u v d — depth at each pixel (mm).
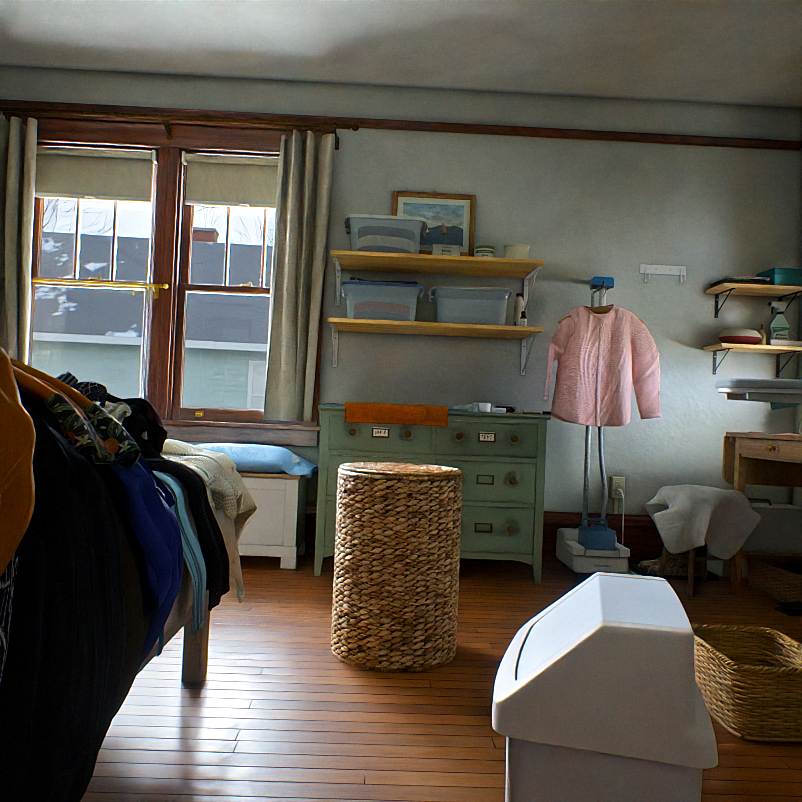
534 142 3825
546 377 3807
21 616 710
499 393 3798
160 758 1487
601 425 3457
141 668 1454
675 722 773
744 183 3852
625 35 3219
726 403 3830
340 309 3783
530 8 3039
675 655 783
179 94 3779
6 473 629
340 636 2129
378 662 2043
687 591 3125
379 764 1500
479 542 3230
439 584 2092
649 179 3838
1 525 602
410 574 2055
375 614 2048
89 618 808
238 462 3265
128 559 970
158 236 3745
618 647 799
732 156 3853
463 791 1406
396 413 3164
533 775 825
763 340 3767
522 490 3239
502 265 3514
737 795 1434
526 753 828
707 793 1438
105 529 900
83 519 867
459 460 3234
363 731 1653
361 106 3803
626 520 3789
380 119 3777
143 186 3777
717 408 3828
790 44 3236
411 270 3726
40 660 721
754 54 3335
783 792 1454
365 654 2054
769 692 1678
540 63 3502
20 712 680
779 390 1716
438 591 2088
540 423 3245
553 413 3509
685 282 3835
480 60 3498
